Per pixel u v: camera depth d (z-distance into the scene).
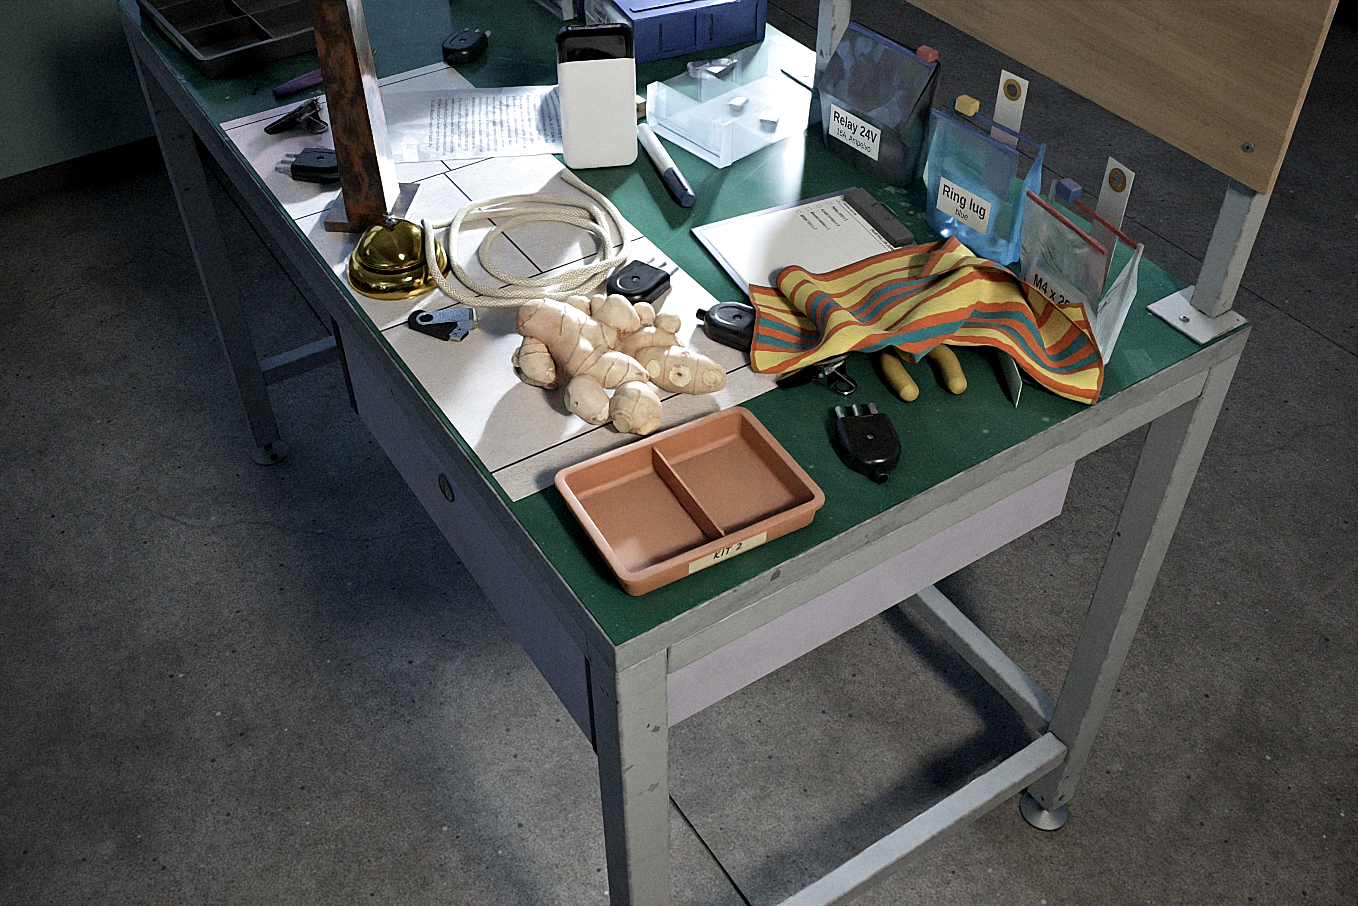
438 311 1.048
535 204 1.188
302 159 1.218
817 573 0.894
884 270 1.097
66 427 2.104
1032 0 1.077
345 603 1.825
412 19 1.486
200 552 1.898
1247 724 1.669
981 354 1.024
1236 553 1.892
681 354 0.970
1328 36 3.182
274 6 1.508
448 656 1.755
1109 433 1.022
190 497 1.983
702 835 1.554
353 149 1.113
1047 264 1.002
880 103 1.179
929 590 1.617
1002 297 1.036
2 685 1.718
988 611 1.812
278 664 1.745
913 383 0.973
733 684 1.004
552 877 1.513
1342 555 1.888
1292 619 1.799
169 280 2.410
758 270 1.103
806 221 1.160
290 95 1.350
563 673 0.965
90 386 2.181
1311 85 2.987
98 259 2.463
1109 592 1.280
